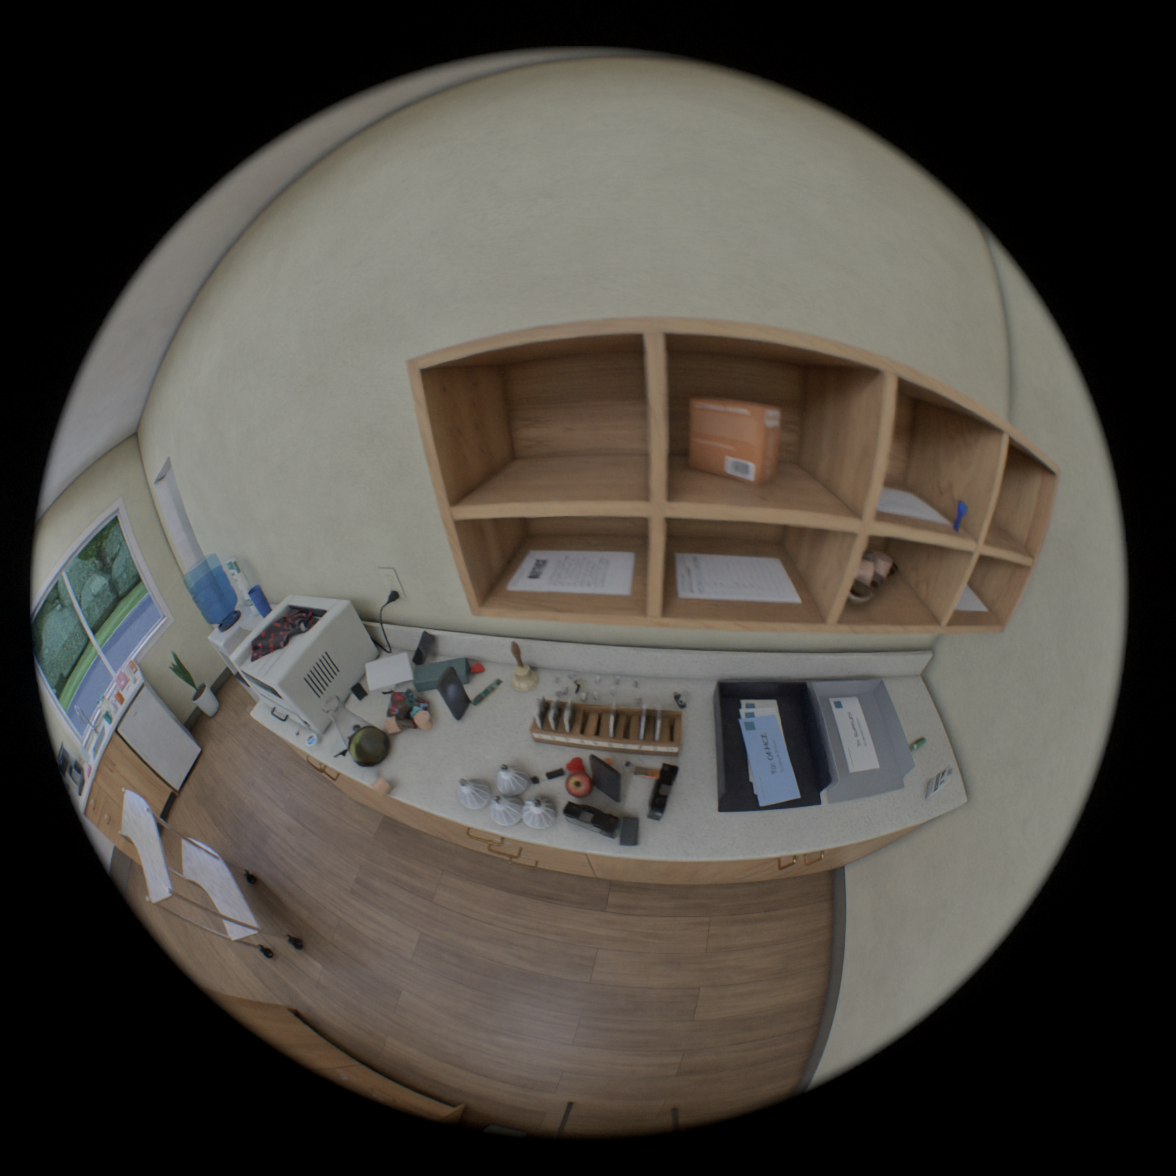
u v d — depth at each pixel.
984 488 0.244
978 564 0.421
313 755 0.731
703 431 0.464
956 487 0.318
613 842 0.571
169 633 1.444
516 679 0.927
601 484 0.469
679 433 0.575
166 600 1.419
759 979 0.564
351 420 0.663
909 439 0.430
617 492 0.436
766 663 0.822
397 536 0.858
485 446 0.537
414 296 0.468
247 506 0.916
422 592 0.969
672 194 0.281
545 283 0.444
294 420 0.673
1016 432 0.143
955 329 0.218
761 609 0.491
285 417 0.669
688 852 0.530
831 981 0.390
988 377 0.228
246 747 1.550
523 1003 0.607
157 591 1.306
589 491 0.448
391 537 0.865
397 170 0.223
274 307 0.439
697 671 0.884
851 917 0.585
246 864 0.833
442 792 0.677
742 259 0.344
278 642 0.807
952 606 0.355
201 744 1.448
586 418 0.592
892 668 0.741
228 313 0.403
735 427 0.417
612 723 0.699
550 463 0.598
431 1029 0.401
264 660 0.766
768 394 0.488
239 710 1.830
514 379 0.565
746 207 0.262
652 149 0.204
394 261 0.408
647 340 0.285
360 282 0.435
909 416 0.402
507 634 0.999
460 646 1.015
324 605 0.929
